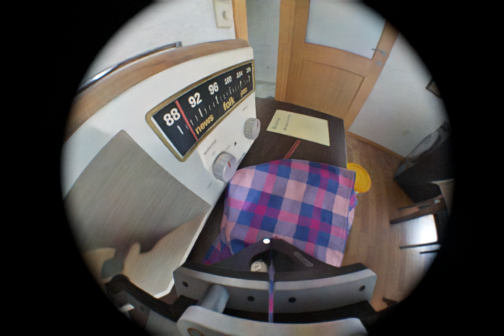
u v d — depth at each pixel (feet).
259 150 0.743
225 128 0.384
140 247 0.174
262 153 0.728
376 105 3.246
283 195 0.530
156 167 0.190
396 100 2.642
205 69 0.213
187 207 0.311
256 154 0.725
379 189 3.247
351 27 1.570
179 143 0.231
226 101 0.332
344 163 0.670
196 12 0.542
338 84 2.957
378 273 1.854
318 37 2.187
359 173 2.602
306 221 0.474
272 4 3.824
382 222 2.617
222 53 0.233
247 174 0.510
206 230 0.482
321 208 0.505
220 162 0.374
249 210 0.503
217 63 0.235
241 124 0.483
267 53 6.654
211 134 0.327
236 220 0.470
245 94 0.420
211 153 0.357
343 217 0.479
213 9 0.626
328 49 2.303
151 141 0.169
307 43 2.428
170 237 0.263
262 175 0.532
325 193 0.517
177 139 0.222
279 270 0.238
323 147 0.749
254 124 0.492
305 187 0.529
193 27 0.620
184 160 0.252
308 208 0.504
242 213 0.491
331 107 3.673
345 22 1.544
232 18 0.853
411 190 2.760
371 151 4.280
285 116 0.958
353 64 2.263
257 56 7.077
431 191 2.032
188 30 0.606
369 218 2.754
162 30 0.453
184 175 0.275
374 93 2.993
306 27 2.079
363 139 4.580
